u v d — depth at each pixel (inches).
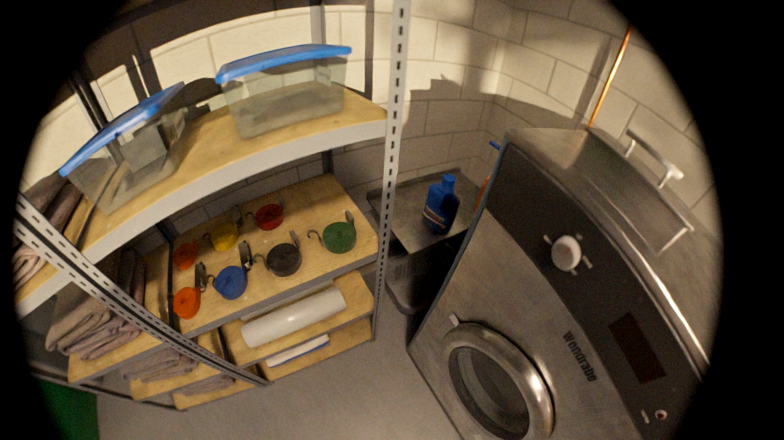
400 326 66.96
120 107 14.36
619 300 9.57
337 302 42.78
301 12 18.09
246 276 29.21
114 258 21.30
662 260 7.49
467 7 22.88
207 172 13.78
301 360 57.05
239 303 27.38
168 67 15.16
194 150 16.27
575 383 14.26
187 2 10.39
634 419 7.79
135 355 21.36
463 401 35.09
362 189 49.71
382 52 27.55
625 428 8.52
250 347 38.68
